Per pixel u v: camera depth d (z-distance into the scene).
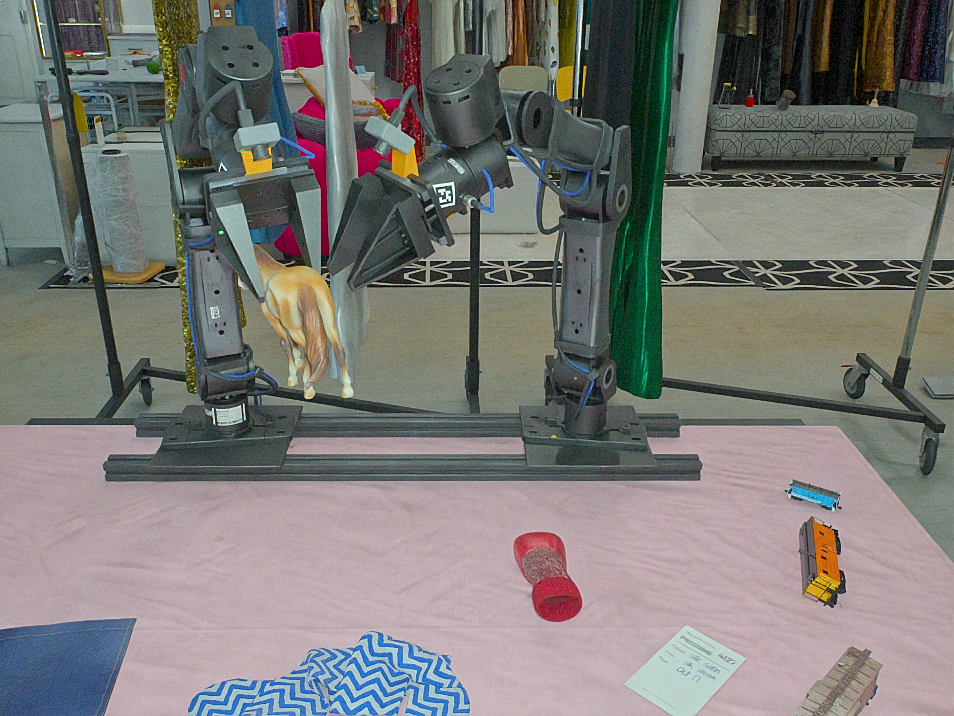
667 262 4.861
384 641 0.897
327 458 1.251
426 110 8.591
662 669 0.915
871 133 7.109
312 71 5.985
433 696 0.872
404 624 0.975
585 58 8.129
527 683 0.896
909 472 2.819
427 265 4.753
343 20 2.518
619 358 2.660
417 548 1.105
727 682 0.901
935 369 3.574
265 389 2.917
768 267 4.801
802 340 3.843
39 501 1.191
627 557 1.093
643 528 1.151
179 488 1.226
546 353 3.673
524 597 1.020
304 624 0.973
